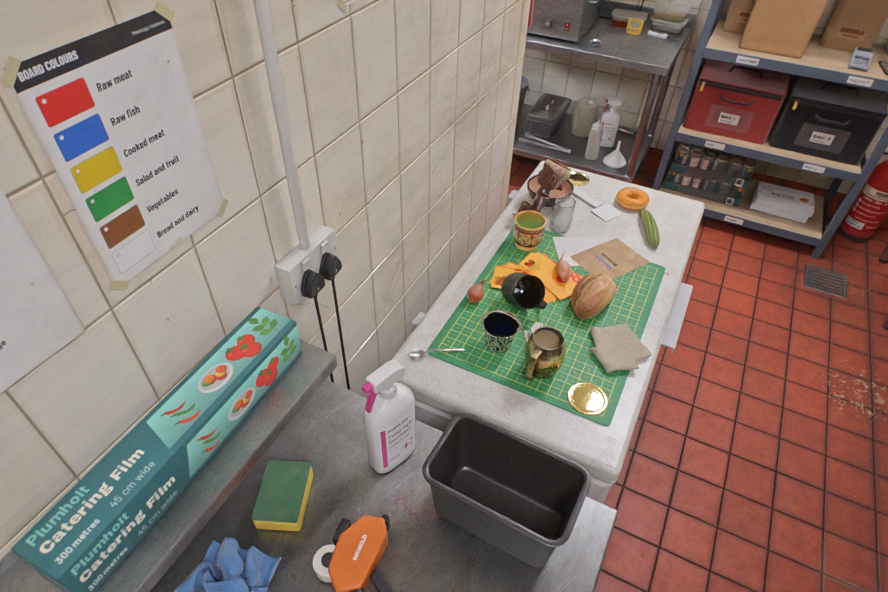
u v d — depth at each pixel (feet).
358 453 3.870
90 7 2.038
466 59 5.039
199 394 2.839
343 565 3.184
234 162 2.927
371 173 4.215
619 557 6.205
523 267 5.218
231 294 3.252
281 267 3.504
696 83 10.277
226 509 3.577
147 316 2.750
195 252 2.901
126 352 2.708
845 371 8.107
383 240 4.760
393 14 3.779
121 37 2.169
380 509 3.591
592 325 4.783
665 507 6.619
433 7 4.216
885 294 9.276
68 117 2.091
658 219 5.890
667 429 7.382
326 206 3.824
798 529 6.456
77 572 2.295
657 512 6.575
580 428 4.076
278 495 3.490
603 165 10.348
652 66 8.688
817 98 8.687
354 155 3.924
